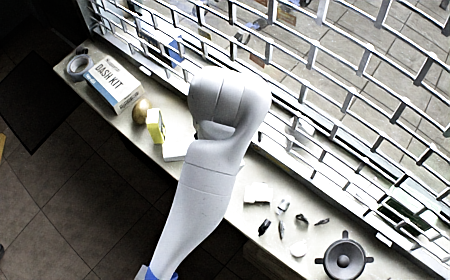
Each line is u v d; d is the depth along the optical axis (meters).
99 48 1.394
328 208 1.041
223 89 0.420
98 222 1.614
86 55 1.319
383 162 1.055
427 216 0.886
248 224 1.027
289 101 1.175
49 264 1.499
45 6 2.051
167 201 1.666
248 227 1.023
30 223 1.603
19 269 1.474
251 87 0.425
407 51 2.109
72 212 1.638
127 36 1.419
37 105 1.966
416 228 0.814
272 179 1.095
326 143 1.149
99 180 1.724
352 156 1.123
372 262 0.904
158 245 0.433
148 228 1.601
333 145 1.145
